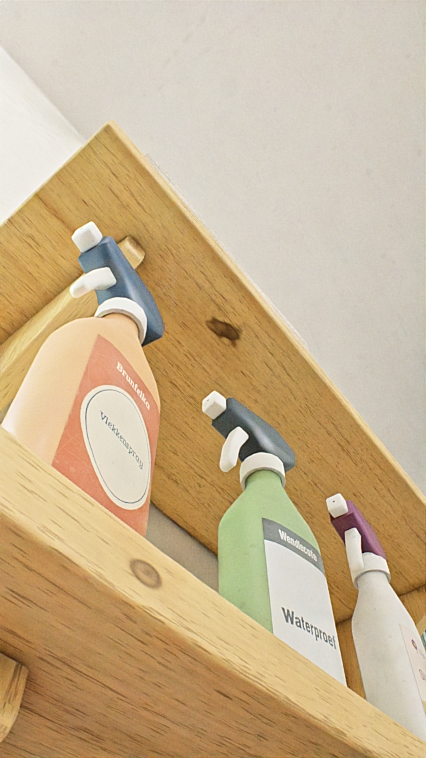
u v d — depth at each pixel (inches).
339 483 24.66
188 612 6.42
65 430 8.40
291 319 58.05
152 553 6.51
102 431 9.15
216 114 47.10
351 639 29.35
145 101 46.49
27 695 6.90
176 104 46.64
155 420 11.55
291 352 20.94
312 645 11.51
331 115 47.07
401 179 50.04
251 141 48.34
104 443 9.03
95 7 42.44
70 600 5.71
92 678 6.62
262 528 13.60
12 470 5.41
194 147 48.63
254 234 53.05
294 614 11.83
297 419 22.67
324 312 57.60
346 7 42.40
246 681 6.67
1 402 16.73
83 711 7.12
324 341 59.49
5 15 42.61
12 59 44.45
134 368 11.55
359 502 25.33
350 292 56.34
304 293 56.43
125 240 18.02
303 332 58.89
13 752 7.96
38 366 10.20
